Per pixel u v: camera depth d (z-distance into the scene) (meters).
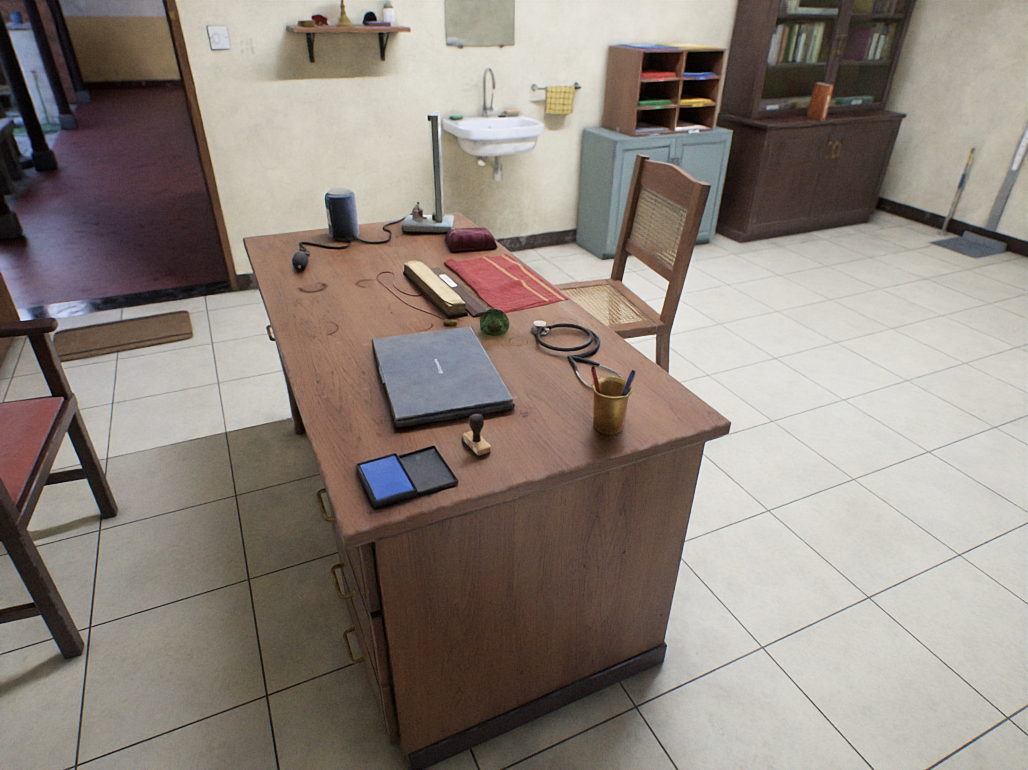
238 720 1.528
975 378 2.964
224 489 2.221
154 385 2.781
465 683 1.364
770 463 2.400
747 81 4.139
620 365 1.458
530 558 1.258
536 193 4.139
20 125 7.433
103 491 2.038
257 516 2.111
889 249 4.448
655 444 1.210
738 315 3.494
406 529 1.041
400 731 1.348
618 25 3.841
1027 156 4.238
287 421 2.571
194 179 5.668
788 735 1.522
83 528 2.051
